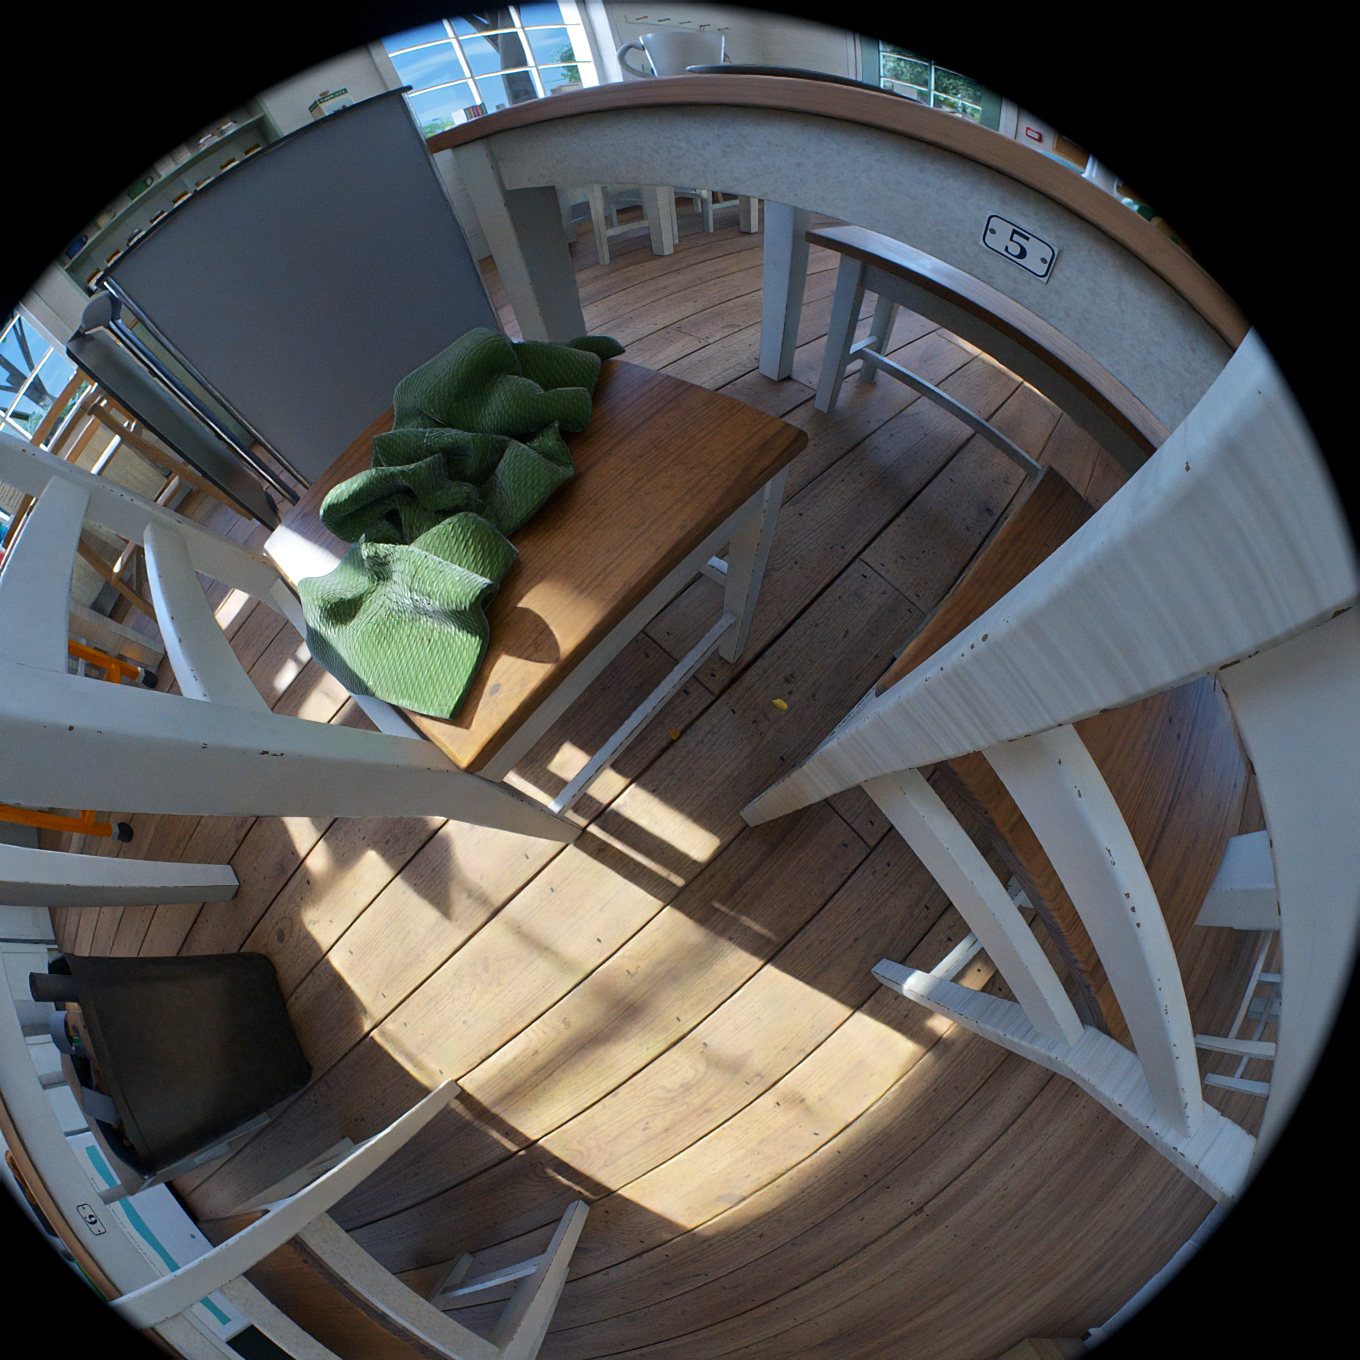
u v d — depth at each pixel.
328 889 0.756
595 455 0.312
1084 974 0.192
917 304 0.432
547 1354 0.444
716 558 0.532
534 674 0.280
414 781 0.244
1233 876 0.149
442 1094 0.606
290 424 0.442
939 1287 0.372
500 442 0.285
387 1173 0.621
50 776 0.059
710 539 0.333
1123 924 0.092
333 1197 0.300
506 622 0.290
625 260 1.123
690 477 0.297
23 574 0.061
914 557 0.733
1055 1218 0.348
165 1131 0.277
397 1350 0.154
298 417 0.443
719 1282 0.493
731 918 0.661
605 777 0.729
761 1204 0.539
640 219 1.275
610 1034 0.647
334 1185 0.317
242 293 0.218
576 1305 0.502
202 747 0.114
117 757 0.082
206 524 1.117
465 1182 0.608
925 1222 0.460
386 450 0.278
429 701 0.280
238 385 0.328
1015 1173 0.443
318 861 0.771
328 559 0.332
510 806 0.392
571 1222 0.512
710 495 0.291
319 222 0.198
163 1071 0.348
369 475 0.251
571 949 0.683
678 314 0.976
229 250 0.145
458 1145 0.627
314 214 0.181
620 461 0.308
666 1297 0.493
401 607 0.287
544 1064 0.647
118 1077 0.255
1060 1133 0.442
